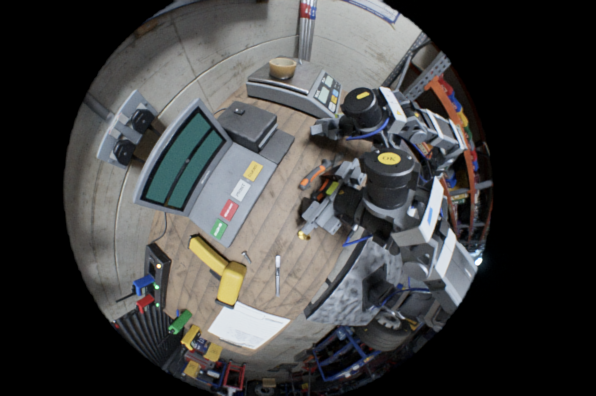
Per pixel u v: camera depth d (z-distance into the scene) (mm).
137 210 199
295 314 250
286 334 892
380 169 88
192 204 256
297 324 946
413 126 95
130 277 130
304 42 356
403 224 74
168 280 236
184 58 114
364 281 270
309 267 285
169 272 245
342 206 190
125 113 64
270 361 646
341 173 234
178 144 166
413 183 67
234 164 288
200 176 248
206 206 266
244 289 262
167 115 195
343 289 273
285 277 277
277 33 250
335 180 272
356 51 373
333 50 467
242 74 342
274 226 301
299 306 258
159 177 154
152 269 213
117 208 122
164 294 204
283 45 360
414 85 167
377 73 445
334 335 773
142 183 124
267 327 229
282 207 310
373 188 106
